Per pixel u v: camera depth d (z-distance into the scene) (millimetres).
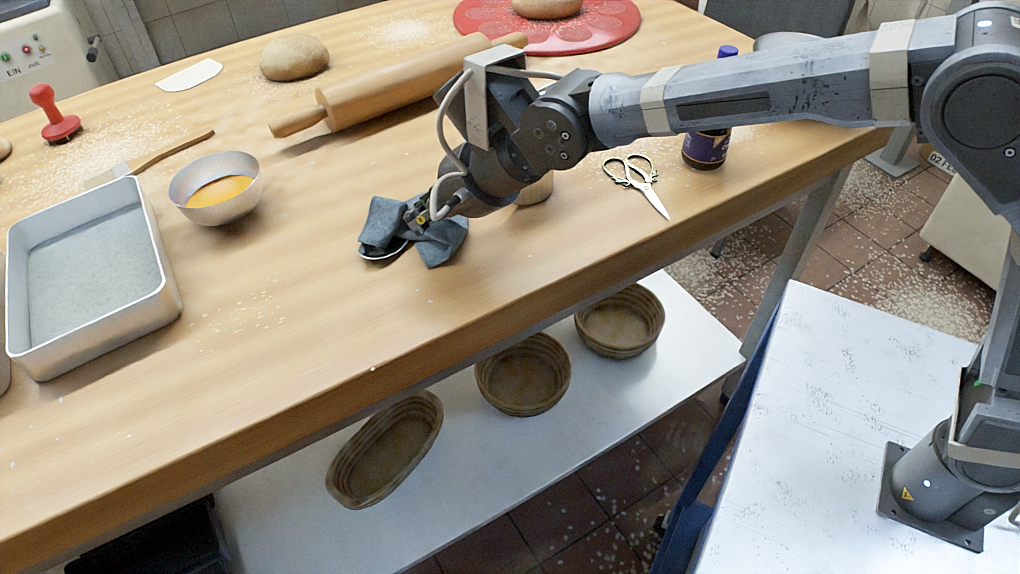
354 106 824
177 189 708
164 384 553
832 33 1630
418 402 1259
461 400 1313
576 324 1362
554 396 1214
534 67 981
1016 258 298
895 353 597
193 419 526
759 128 837
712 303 1774
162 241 691
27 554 464
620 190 742
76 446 505
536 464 1201
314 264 665
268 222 720
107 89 1008
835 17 1606
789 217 2041
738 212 762
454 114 487
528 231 693
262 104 929
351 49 1058
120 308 559
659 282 1545
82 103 976
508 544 1295
